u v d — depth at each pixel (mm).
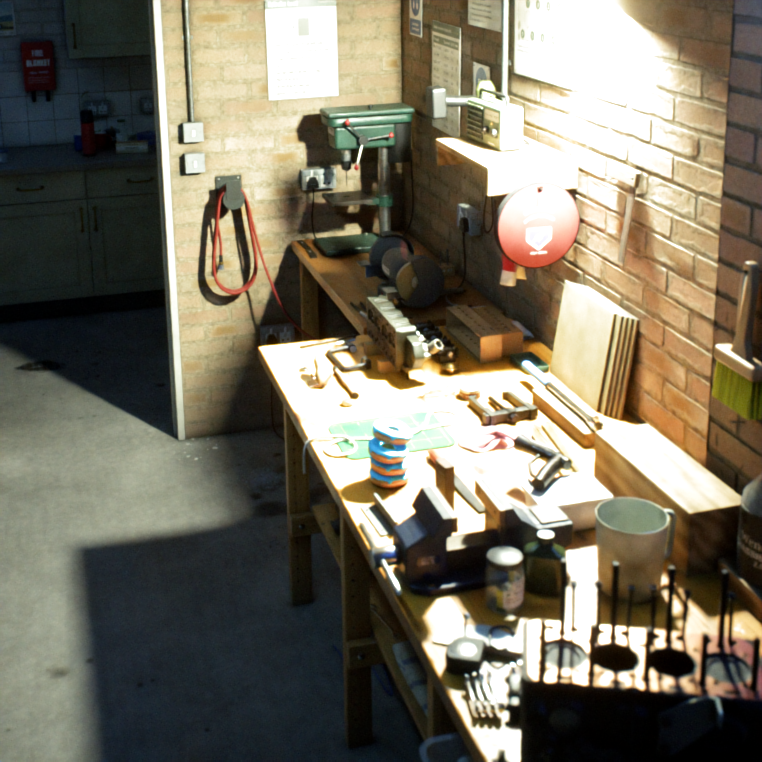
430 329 3740
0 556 4141
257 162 4824
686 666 1611
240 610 3789
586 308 3270
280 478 4662
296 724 3254
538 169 3320
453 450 2978
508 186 3308
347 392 3349
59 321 6518
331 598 3844
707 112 2683
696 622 2246
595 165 3246
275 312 4995
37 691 3417
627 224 3026
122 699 3374
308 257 4653
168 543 4201
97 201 6442
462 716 2001
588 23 3218
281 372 3504
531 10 3562
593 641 1553
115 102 6926
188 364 4950
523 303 3826
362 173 4951
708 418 2581
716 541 2394
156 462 4822
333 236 4842
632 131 3029
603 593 2347
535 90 3597
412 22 4682
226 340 4968
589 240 3322
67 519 4384
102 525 4335
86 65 6839
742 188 2383
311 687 3407
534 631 1664
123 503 4493
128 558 4110
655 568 2296
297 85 4784
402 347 3400
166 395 5488
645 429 2738
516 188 3302
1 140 6810
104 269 6540
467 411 3205
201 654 3570
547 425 3077
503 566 2254
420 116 4706
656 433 2716
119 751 3165
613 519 2402
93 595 3892
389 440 2766
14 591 3925
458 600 2335
